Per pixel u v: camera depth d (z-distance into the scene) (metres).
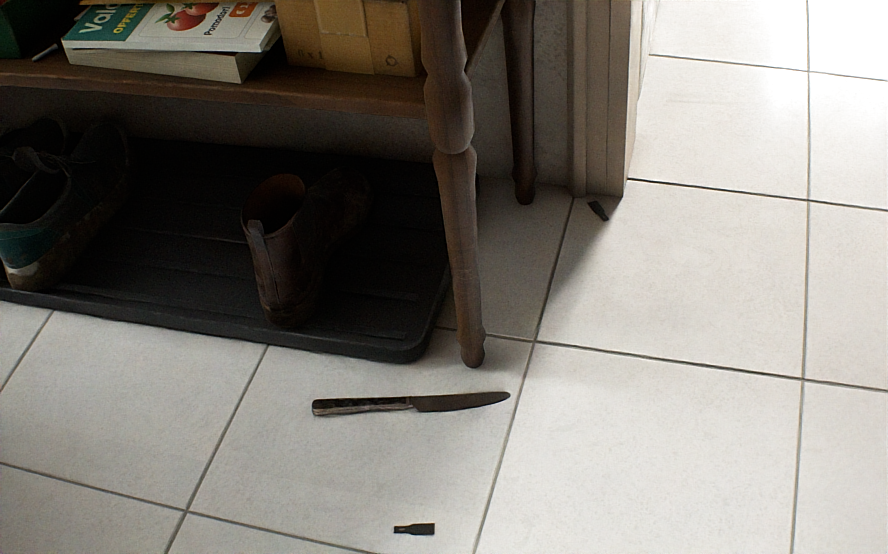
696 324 1.158
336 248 1.282
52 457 1.113
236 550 1.008
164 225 1.371
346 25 0.911
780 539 0.951
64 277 1.318
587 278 1.228
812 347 1.115
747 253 1.229
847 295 1.163
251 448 1.098
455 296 1.069
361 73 0.946
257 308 1.242
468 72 0.934
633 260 1.241
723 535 0.963
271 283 1.156
